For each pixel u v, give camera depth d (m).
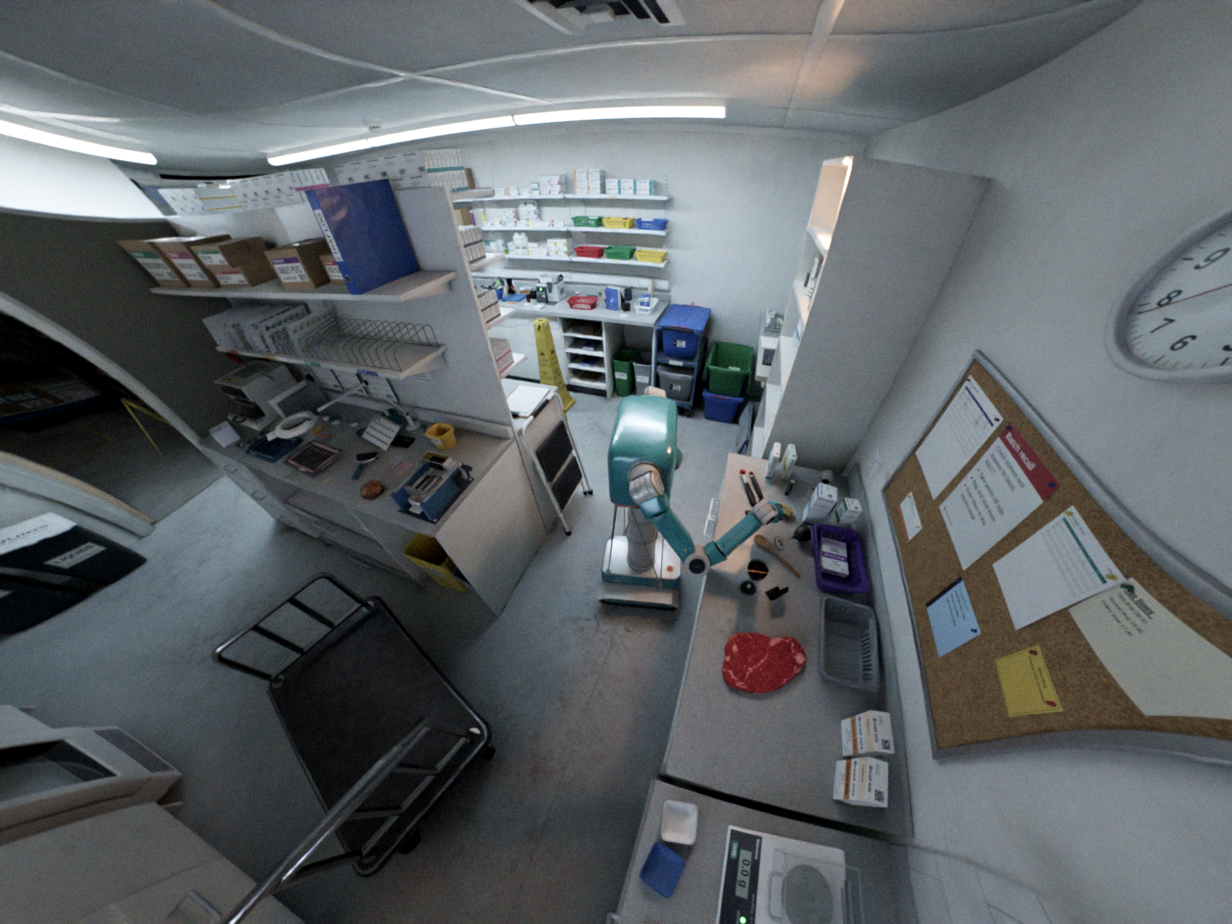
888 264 1.029
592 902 1.101
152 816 1.117
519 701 1.651
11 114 1.449
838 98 1.116
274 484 1.871
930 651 0.747
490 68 0.885
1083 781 0.380
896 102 1.043
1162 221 0.423
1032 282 0.630
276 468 1.568
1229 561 0.317
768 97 1.245
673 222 2.810
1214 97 0.423
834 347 1.274
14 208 1.172
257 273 1.274
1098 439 0.456
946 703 0.644
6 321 3.077
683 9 0.548
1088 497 0.450
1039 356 0.597
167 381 1.557
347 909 1.051
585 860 1.201
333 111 1.180
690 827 0.700
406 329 1.481
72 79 0.921
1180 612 0.331
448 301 1.312
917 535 0.927
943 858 0.521
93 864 0.950
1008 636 0.542
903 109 1.123
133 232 1.357
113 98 1.025
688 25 0.617
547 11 0.534
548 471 2.059
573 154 2.641
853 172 0.896
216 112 1.069
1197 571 0.327
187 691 1.537
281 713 1.294
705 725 0.865
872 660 0.916
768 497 1.457
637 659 1.814
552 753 1.491
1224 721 0.302
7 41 0.810
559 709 1.631
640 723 1.591
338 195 0.878
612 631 1.925
